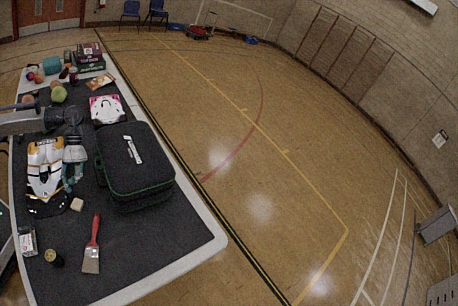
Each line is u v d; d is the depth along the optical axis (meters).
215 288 1.311
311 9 6.170
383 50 4.759
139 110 1.075
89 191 0.690
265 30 7.206
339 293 1.546
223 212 1.740
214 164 2.059
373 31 4.805
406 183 4.064
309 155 2.815
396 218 2.753
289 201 2.085
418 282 1.961
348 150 3.533
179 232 0.723
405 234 2.576
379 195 2.964
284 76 5.067
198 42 4.682
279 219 1.889
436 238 2.380
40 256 0.478
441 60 3.282
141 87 2.529
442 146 4.184
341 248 1.908
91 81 1.080
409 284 1.879
